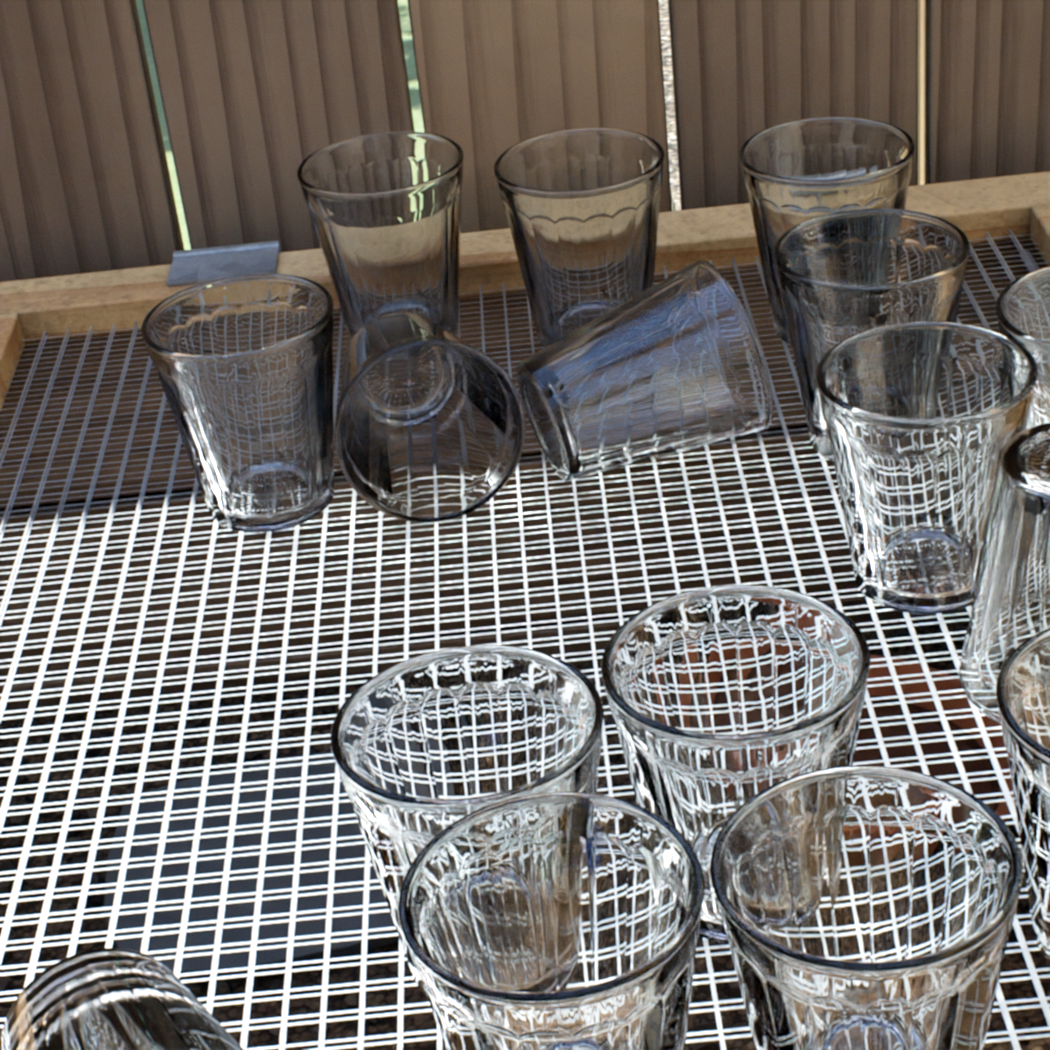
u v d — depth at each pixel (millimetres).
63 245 1229
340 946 1095
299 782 1217
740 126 1209
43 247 1229
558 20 1172
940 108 1208
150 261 1237
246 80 1182
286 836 1176
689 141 1212
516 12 1169
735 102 1201
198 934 1113
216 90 1184
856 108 1206
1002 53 1193
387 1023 1061
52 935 1146
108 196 1214
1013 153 1225
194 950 1103
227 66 1177
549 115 1201
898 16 1179
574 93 1194
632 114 1202
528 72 1187
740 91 1198
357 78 1184
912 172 1228
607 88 1194
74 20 1160
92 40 1167
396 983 1087
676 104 1202
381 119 1197
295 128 1198
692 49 1184
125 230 1226
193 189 1214
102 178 1209
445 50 1178
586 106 1199
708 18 1175
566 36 1177
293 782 1218
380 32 1171
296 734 1279
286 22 1166
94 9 1158
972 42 1189
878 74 1196
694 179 1225
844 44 1186
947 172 1229
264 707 1310
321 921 1113
